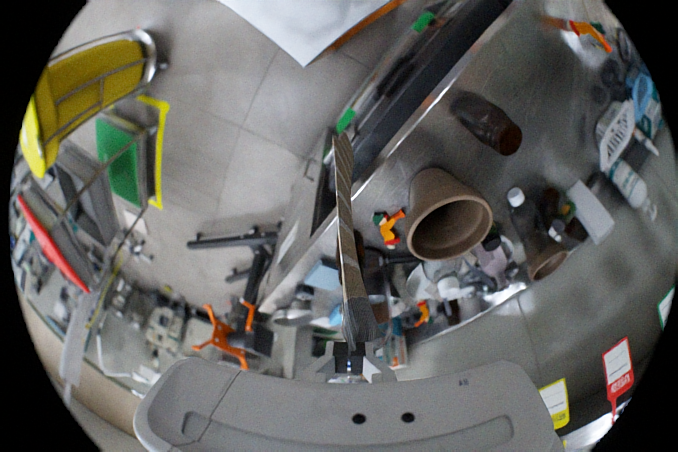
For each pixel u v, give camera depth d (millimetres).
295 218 716
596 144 221
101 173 599
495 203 342
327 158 692
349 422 65
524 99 209
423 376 611
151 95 825
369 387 86
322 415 69
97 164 561
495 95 215
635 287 141
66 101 193
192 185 1312
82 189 450
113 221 830
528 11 115
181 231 1640
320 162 738
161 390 55
